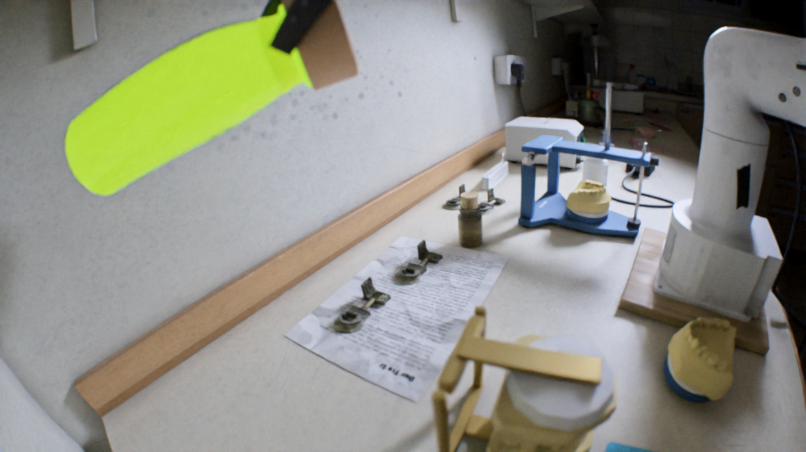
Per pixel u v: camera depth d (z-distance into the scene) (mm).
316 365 296
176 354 296
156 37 234
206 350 320
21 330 160
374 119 505
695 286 252
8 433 88
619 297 313
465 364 175
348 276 429
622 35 1807
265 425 234
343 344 318
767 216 1181
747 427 129
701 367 170
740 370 177
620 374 228
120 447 192
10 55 117
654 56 1724
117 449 189
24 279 166
